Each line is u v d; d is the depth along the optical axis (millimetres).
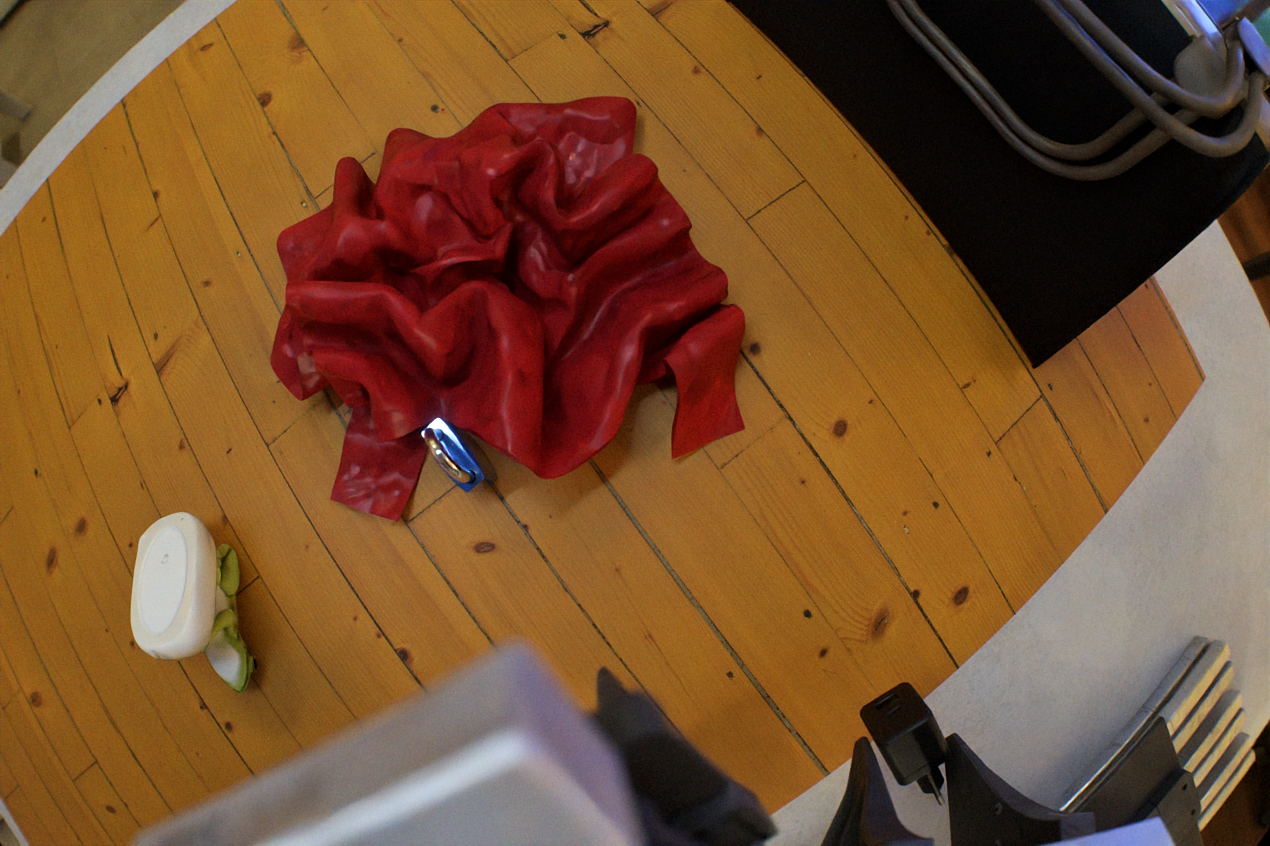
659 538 377
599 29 412
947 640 372
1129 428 389
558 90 406
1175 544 382
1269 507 386
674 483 381
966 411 388
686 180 400
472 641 369
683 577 375
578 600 373
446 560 374
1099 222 279
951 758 286
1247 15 948
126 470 375
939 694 371
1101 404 390
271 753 357
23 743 345
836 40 360
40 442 375
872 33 332
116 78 412
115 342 384
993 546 379
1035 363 385
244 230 394
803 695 368
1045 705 369
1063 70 242
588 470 381
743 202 399
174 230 394
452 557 374
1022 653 373
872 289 395
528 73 407
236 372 383
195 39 412
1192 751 329
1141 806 315
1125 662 372
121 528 370
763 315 392
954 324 393
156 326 386
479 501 378
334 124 402
